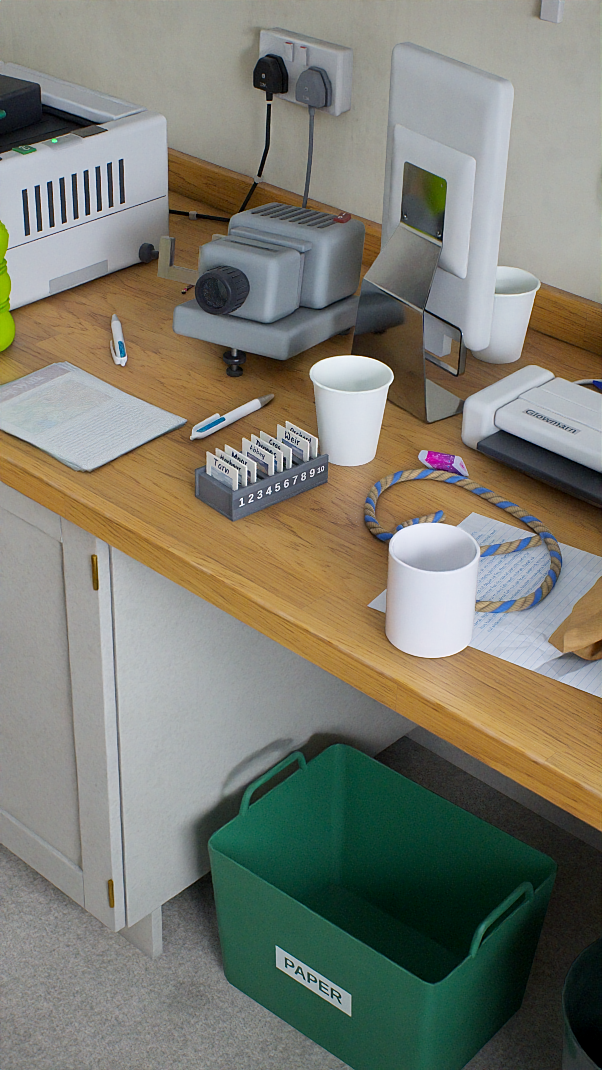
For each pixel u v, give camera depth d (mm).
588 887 2295
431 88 1733
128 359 1966
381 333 1859
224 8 2256
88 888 2074
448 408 1875
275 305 1872
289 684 2141
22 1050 2026
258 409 1866
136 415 1835
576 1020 1838
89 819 2002
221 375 1936
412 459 1777
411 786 2116
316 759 2149
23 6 2558
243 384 1918
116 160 2092
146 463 1753
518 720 1397
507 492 1722
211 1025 2068
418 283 1795
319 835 2217
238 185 2343
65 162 2029
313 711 2211
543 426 1715
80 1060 2016
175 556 1606
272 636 1545
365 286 1857
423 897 2176
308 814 2177
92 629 1826
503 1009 2048
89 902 2087
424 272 1791
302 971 1986
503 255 2080
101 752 1918
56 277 2091
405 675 1446
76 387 1889
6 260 1931
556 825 2402
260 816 2086
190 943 2185
